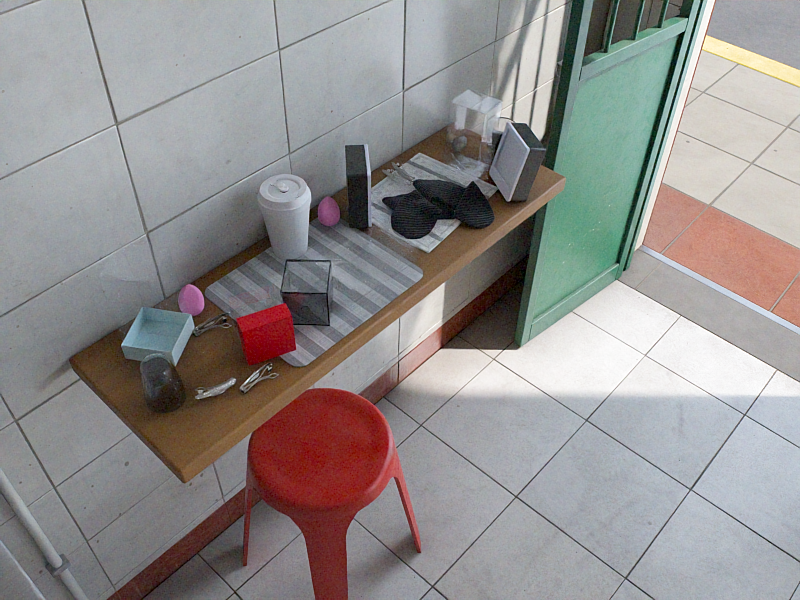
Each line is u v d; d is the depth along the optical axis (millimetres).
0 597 877
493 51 1716
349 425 1562
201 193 1267
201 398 1156
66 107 1004
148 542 1652
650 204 2505
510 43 1752
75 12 947
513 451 2048
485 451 2047
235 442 1140
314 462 1499
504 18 1682
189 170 1222
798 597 1760
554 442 2070
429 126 1673
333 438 1540
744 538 1870
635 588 1778
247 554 1765
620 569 1812
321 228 1451
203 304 1282
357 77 1415
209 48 1131
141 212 1192
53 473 1325
